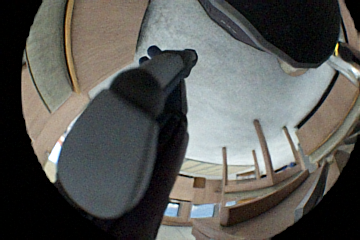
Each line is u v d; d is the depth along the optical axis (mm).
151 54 77
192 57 57
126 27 227
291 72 339
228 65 397
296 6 67
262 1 87
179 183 1710
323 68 254
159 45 391
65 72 78
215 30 333
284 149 831
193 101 522
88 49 130
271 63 353
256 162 641
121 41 240
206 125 616
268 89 421
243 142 703
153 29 356
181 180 1803
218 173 1546
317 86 327
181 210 1159
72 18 50
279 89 408
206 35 348
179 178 1837
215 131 643
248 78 411
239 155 877
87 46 123
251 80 413
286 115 495
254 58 360
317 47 85
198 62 410
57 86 59
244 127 590
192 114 577
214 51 376
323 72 265
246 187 288
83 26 87
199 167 1284
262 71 381
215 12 157
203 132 665
